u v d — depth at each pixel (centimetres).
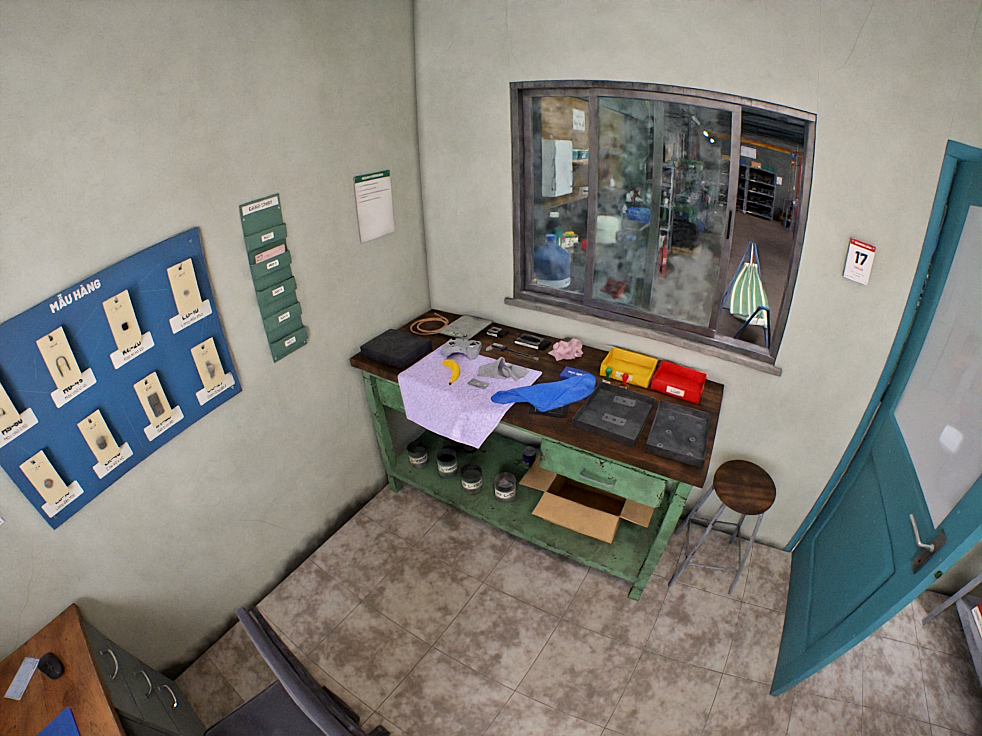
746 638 134.4
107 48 50.8
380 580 177.5
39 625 62.6
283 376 152.1
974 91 46.6
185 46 68.9
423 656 145.1
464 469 203.6
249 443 143.9
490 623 159.1
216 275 114.2
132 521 99.0
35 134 45.7
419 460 213.8
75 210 63.0
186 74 74.3
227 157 101.2
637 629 150.3
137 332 89.9
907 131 65.9
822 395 129.5
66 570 73.7
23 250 53.0
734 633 138.3
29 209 51.2
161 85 69.4
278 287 136.5
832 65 70.7
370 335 189.6
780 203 1124.3
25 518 61.9
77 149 56.8
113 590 90.2
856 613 80.0
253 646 138.4
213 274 113.1
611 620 156.0
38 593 63.8
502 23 122.8
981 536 42.8
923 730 68.0
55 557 70.5
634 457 123.9
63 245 63.0
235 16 76.1
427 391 158.9
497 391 155.0
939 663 85.8
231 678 121.8
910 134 65.7
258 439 147.5
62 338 67.2
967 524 46.5
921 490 70.8
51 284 62.8
